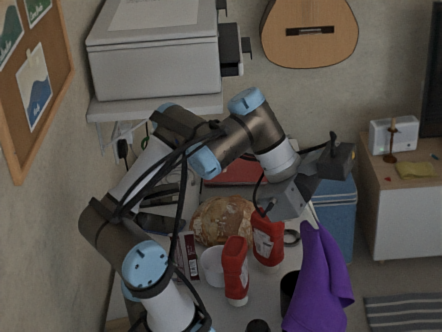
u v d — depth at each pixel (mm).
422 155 2298
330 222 2301
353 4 2226
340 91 2429
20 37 924
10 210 868
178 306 998
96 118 1343
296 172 972
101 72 1340
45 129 1013
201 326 1024
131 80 1352
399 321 2174
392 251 2345
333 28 2113
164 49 1311
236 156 930
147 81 1353
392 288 2329
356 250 2536
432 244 2327
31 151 943
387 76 2392
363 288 2343
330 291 1056
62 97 1125
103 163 1490
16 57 906
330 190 2248
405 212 2236
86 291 1250
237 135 920
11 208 873
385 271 2413
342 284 1042
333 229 2320
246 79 2399
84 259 1253
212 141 909
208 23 1327
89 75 1401
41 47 1027
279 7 2084
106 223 932
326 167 913
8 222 857
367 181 2396
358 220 2704
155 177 923
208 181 1721
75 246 1194
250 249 1505
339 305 1076
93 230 939
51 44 1089
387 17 2254
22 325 878
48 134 1070
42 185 1019
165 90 1366
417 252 2349
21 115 915
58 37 1135
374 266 2443
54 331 1023
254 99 932
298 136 2547
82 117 1315
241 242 1284
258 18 2258
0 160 843
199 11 1403
